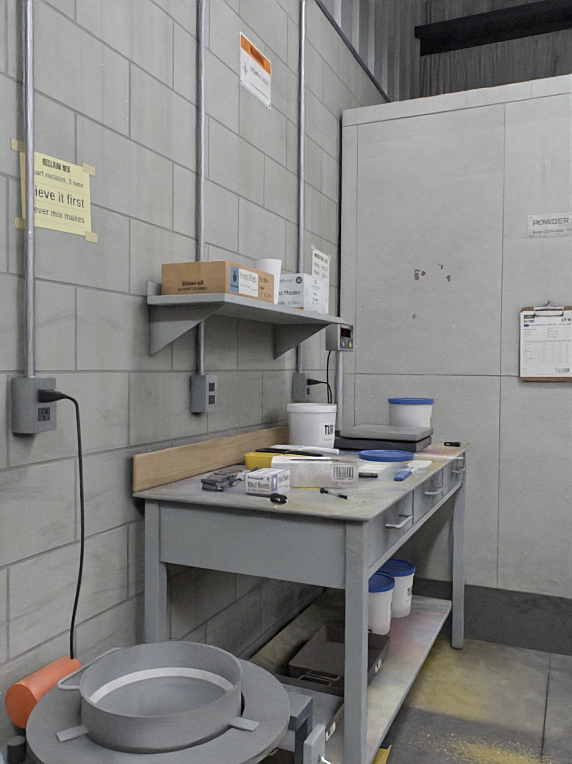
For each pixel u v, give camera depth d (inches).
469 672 105.46
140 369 70.57
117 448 67.26
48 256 58.06
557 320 111.00
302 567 62.01
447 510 119.60
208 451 81.18
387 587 99.48
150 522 68.55
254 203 94.64
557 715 92.79
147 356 71.68
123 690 53.08
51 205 58.23
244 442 89.98
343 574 60.38
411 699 96.74
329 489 70.95
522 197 113.48
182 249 77.65
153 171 72.12
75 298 61.26
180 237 77.21
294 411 95.66
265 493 66.26
